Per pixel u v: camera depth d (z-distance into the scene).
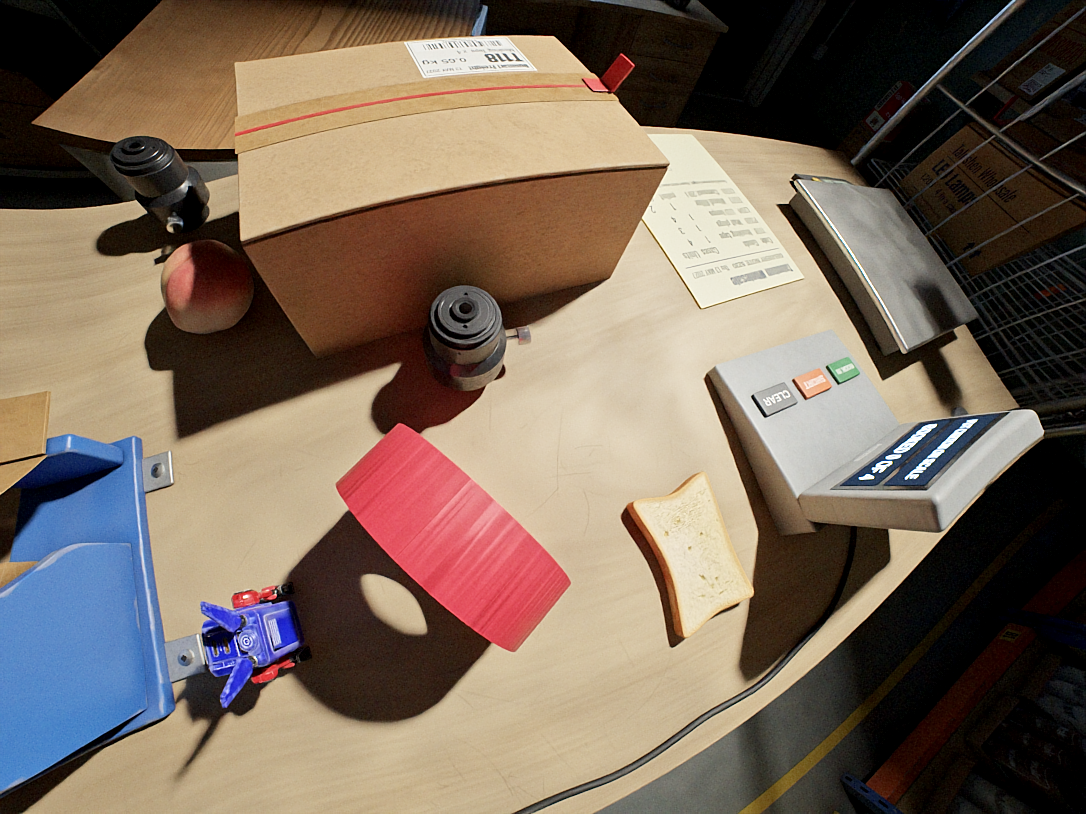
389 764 0.231
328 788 0.217
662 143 0.519
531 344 0.365
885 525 0.234
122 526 0.234
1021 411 0.256
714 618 0.311
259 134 0.212
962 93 1.721
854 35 1.989
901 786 0.942
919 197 0.721
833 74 2.211
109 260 0.311
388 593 0.274
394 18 0.681
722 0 2.330
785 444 0.342
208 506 0.266
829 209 0.481
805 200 0.498
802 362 0.399
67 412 0.260
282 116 0.221
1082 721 1.046
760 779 0.983
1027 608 1.326
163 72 0.510
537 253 0.319
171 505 0.258
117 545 0.219
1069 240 1.569
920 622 1.278
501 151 0.240
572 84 0.288
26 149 1.080
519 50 0.298
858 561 0.356
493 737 0.252
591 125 0.269
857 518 0.258
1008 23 1.599
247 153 0.206
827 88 2.288
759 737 1.032
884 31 1.908
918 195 0.682
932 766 0.978
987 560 1.465
